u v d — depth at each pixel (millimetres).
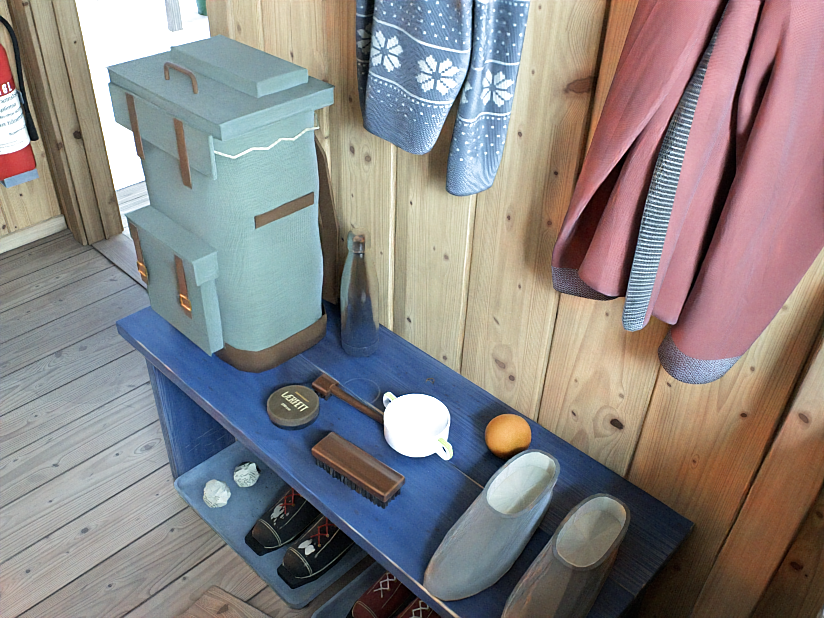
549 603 969
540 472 1161
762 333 939
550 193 1082
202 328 1311
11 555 1572
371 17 1074
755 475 1041
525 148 1080
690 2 713
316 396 1302
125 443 1836
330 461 1173
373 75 1040
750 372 973
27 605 1483
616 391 1150
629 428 1163
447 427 1208
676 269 882
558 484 1196
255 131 1125
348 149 1359
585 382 1188
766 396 971
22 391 1967
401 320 1464
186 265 1227
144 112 1183
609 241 874
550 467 1152
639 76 788
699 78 745
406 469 1212
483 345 1323
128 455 1806
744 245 819
